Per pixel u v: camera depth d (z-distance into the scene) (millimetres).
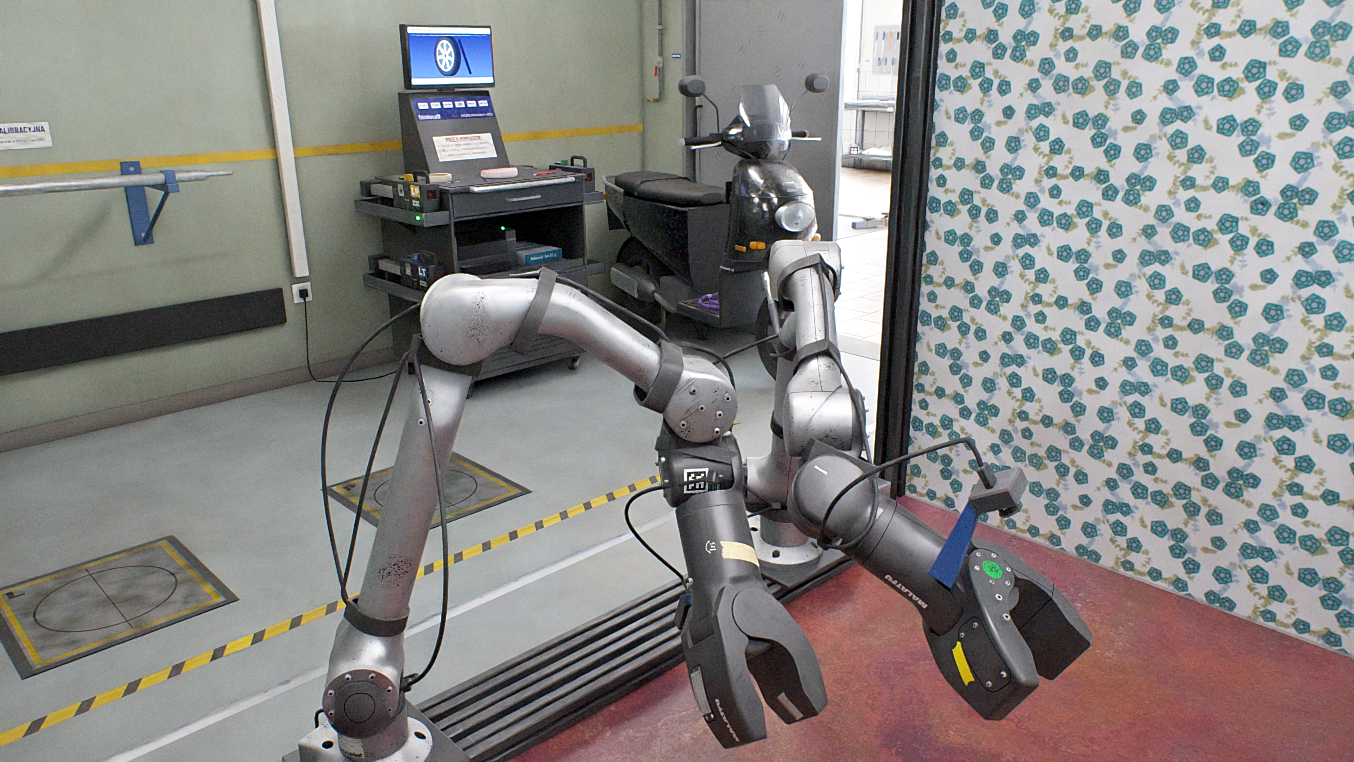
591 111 5326
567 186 4307
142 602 2683
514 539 3026
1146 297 1235
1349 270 1070
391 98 4507
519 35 4906
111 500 3318
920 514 1520
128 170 3814
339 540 3029
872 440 3784
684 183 4860
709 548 861
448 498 3301
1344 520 1127
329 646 2483
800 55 4570
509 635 2523
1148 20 1163
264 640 2511
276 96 4112
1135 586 1311
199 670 2390
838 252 1039
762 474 1273
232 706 2246
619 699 1087
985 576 813
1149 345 1246
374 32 4383
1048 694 1091
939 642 832
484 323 798
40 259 3680
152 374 4047
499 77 4879
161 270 3983
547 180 4155
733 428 3917
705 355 4878
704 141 4183
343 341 4608
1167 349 1230
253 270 4241
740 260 4225
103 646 2484
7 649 2481
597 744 1016
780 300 1015
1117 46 1195
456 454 3669
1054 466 1380
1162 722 1045
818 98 4550
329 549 2974
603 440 3804
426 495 854
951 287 1438
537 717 1011
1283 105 1082
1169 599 1279
